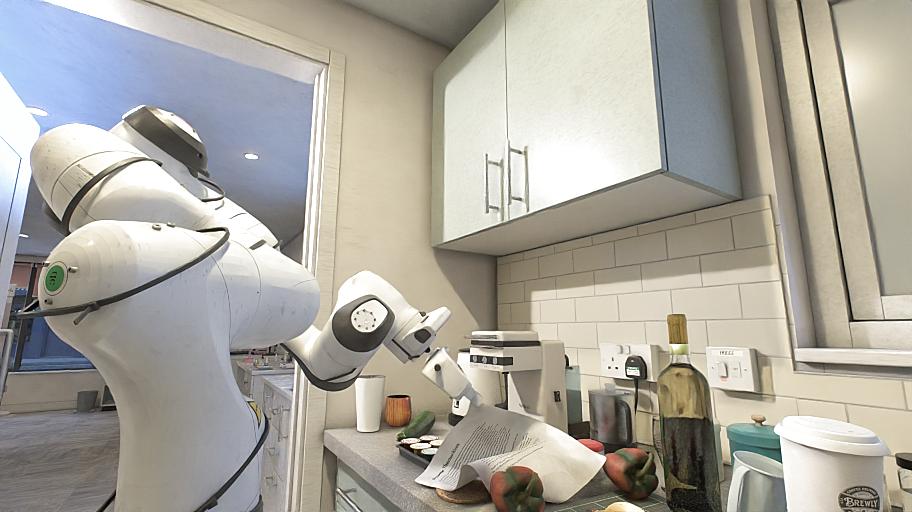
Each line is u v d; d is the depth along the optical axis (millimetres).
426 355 1383
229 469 345
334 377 679
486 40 1248
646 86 769
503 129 1131
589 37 900
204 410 333
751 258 862
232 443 349
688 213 982
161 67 1761
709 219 941
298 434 1149
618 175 802
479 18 1480
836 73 872
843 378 724
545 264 1367
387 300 720
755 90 895
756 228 860
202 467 331
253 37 1214
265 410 2429
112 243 288
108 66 1755
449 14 1462
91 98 1998
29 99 2008
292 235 4867
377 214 1360
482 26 1275
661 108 761
